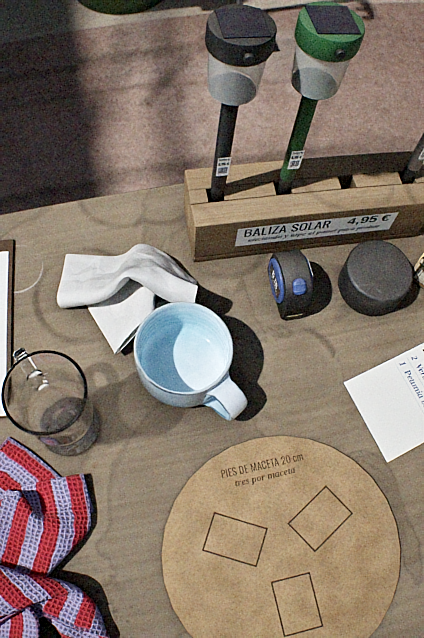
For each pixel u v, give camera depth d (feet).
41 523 1.917
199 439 2.165
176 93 6.403
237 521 2.045
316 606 1.942
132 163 5.996
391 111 6.501
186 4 7.021
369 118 6.432
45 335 2.285
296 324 2.362
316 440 2.186
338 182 2.302
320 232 2.379
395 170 2.347
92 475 2.091
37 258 2.411
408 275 2.310
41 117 6.183
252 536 2.027
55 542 1.913
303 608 1.938
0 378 2.192
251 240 2.347
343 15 1.590
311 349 2.325
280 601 1.944
